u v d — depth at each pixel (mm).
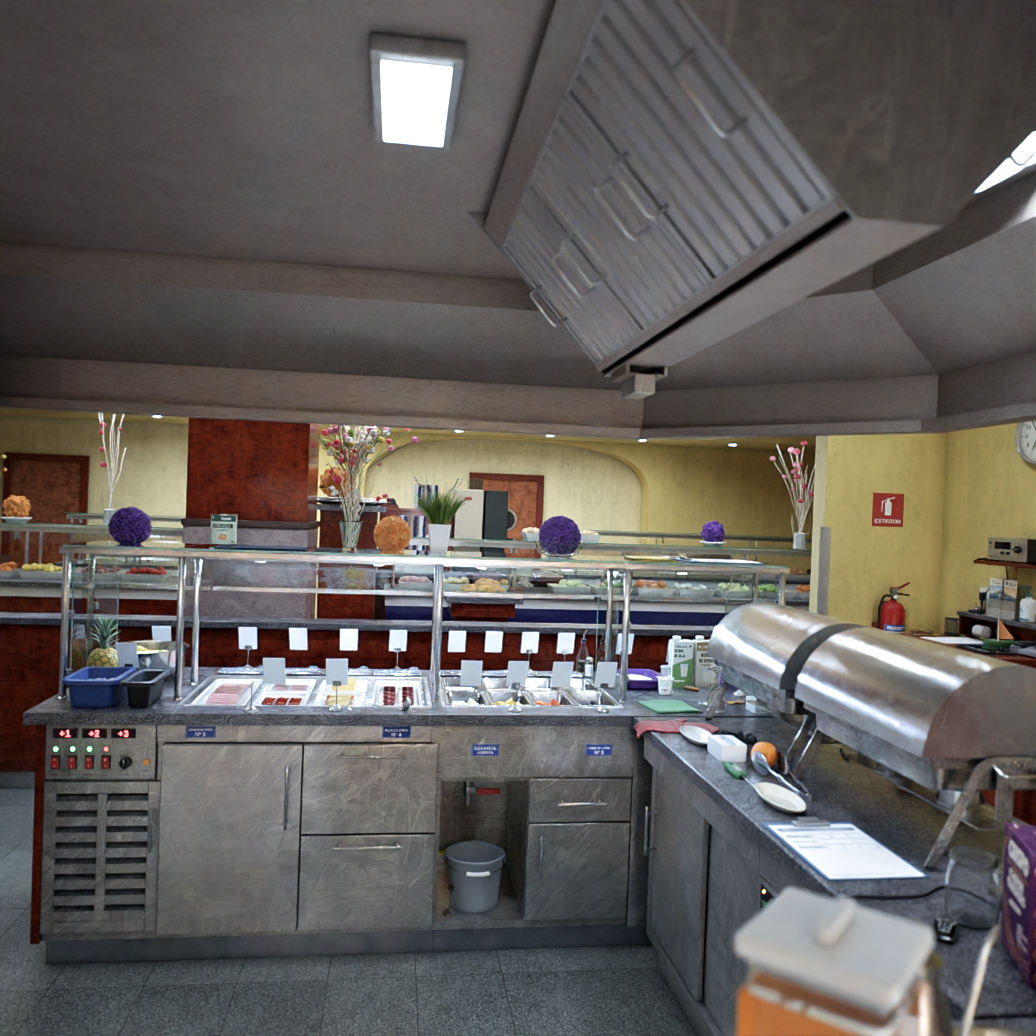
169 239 2461
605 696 3441
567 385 3064
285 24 1332
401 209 2144
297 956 3106
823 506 5383
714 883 2565
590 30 1169
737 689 3702
